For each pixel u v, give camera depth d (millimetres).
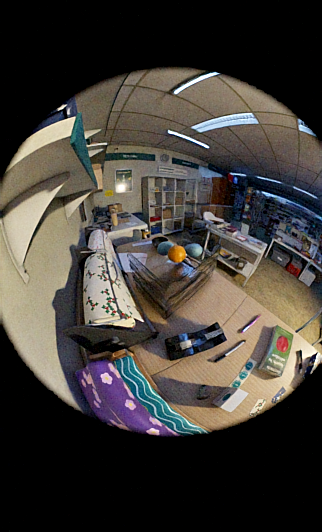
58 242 302
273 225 3631
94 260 341
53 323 125
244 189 4579
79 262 370
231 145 1453
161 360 235
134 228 1215
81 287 411
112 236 1099
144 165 2265
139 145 1863
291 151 503
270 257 2403
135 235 1263
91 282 255
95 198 2017
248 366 169
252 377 123
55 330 118
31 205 63
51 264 220
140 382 98
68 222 437
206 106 458
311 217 2288
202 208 4004
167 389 144
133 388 83
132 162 2060
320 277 1058
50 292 172
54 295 187
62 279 274
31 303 77
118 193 2298
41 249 172
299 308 899
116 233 1112
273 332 243
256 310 371
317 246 1105
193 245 449
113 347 209
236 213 5510
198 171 3228
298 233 1635
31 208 65
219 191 3855
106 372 72
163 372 198
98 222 1340
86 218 808
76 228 602
